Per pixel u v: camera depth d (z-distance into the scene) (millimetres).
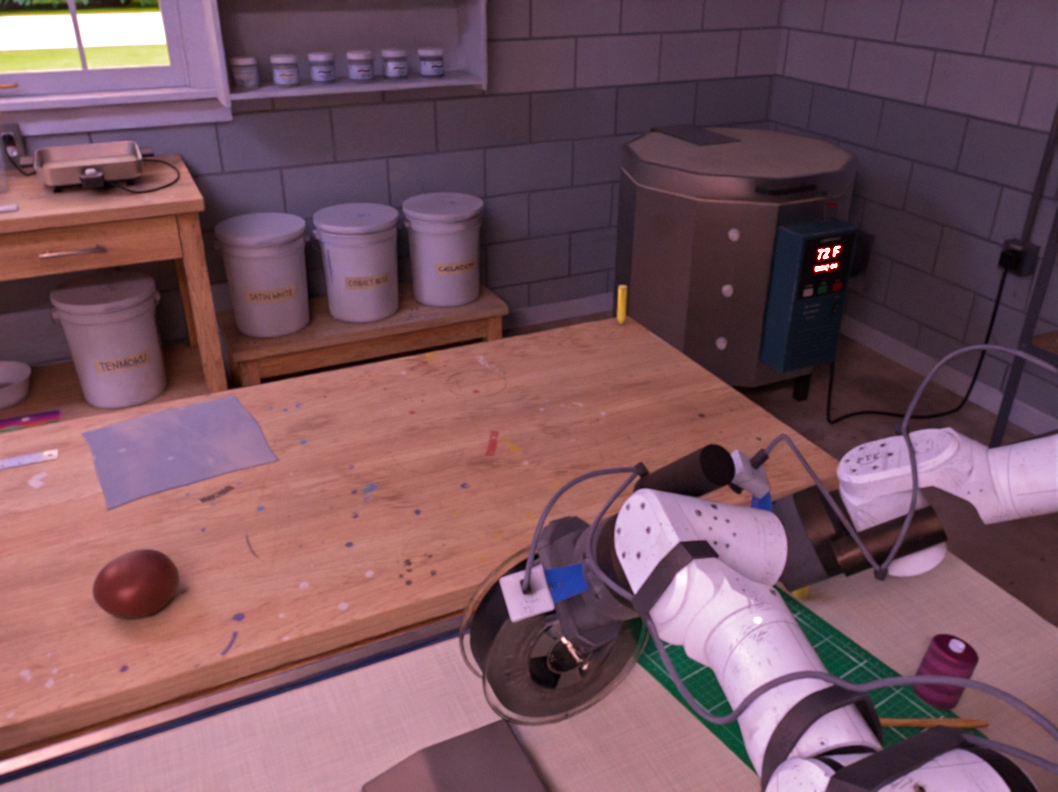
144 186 2686
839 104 3733
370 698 996
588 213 3919
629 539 663
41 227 2425
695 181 2792
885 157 3567
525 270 3901
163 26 2956
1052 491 751
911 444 811
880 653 1064
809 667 547
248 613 1117
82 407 2898
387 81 3120
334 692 1003
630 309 3170
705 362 3055
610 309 4177
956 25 3166
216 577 1178
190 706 989
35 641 1070
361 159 3381
